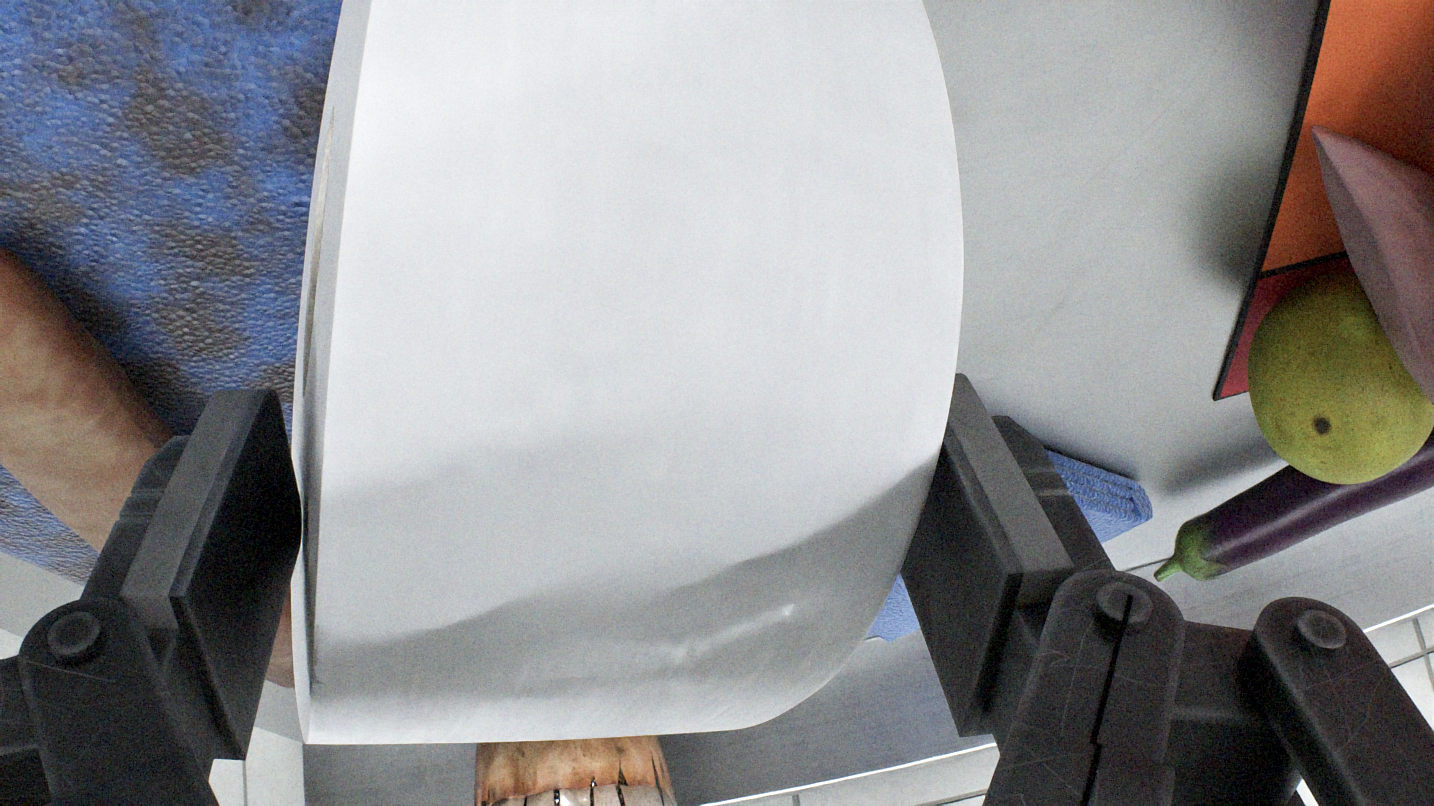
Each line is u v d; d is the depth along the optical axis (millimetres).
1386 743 71
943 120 107
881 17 108
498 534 94
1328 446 294
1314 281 309
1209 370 373
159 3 169
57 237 216
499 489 92
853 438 103
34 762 71
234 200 220
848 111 102
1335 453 294
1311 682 78
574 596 101
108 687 71
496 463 91
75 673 72
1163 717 75
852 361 101
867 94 104
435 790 629
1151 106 240
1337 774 70
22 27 162
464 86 86
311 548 101
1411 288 222
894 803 594
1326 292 295
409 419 87
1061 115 240
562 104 90
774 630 113
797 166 98
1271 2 210
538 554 97
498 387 89
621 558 100
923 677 589
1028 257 292
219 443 101
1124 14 212
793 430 101
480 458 90
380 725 111
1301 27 218
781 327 98
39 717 68
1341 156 238
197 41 179
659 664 112
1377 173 233
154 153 202
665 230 93
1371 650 81
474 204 86
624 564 100
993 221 275
